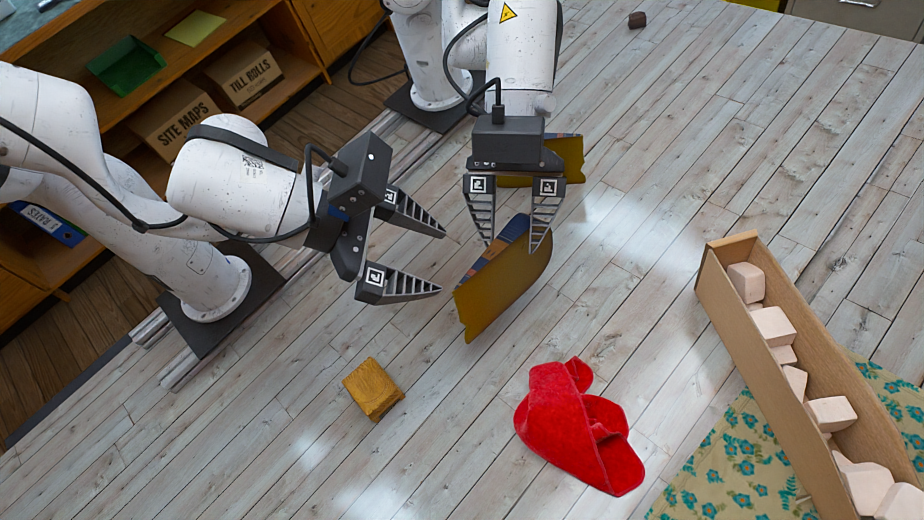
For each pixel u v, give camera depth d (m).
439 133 0.952
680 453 0.596
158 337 0.883
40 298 2.247
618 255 0.758
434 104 0.980
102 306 2.271
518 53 0.533
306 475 0.691
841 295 0.649
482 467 0.641
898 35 1.677
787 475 0.558
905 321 0.614
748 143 0.810
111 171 0.621
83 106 0.440
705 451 0.590
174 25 2.471
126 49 2.424
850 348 0.613
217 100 2.773
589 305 0.725
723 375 0.631
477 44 0.602
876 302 0.634
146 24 2.485
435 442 0.673
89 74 2.417
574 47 1.043
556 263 0.776
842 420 0.503
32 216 2.200
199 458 0.743
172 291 0.781
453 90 0.971
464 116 0.991
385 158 0.477
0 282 2.091
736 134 0.826
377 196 0.452
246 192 0.478
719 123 0.846
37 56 2.250
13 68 0.416
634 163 0.844
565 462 0.601
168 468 0.747
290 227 0.499
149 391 0.831
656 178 0.817
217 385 0.805
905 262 0.652
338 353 0.783
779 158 0.781
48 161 0.436
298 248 0.522
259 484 0.700
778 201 0.742
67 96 0.433
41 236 2.487
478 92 0.487
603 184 0.836
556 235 0.804
